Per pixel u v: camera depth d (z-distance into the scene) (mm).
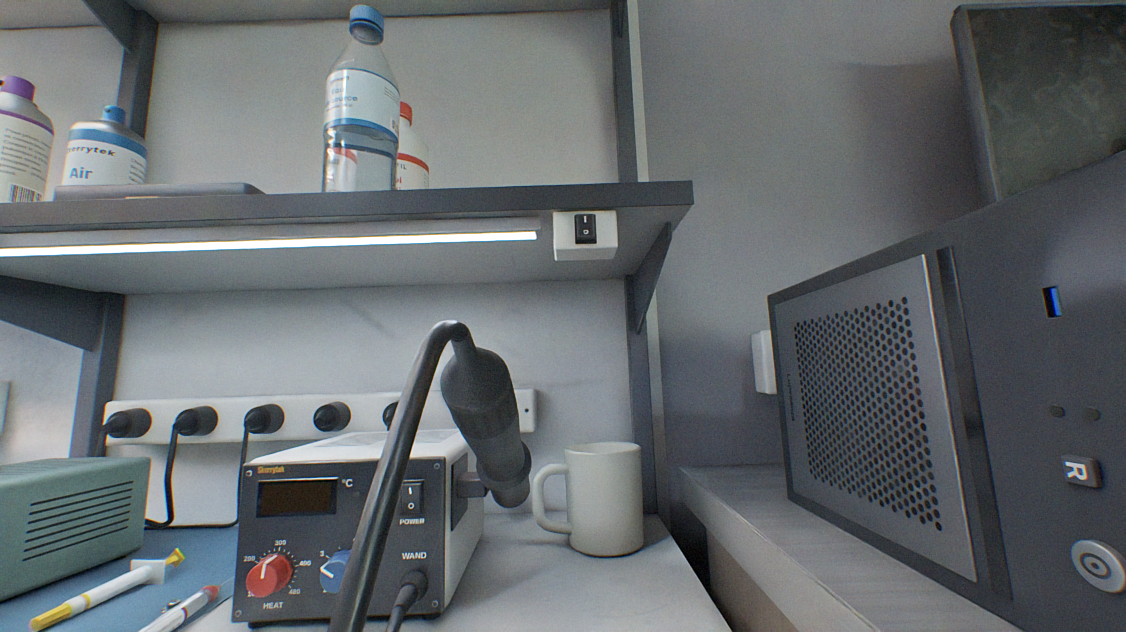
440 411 542
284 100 658
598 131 648
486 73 663
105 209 348
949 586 234
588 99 656
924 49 665
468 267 520
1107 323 162
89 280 524
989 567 210
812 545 301
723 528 403
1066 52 554
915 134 644
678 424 583
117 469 436
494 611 325
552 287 612
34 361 601
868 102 652
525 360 597
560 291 611
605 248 348
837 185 633
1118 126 538
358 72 398
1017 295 194
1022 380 193
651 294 471
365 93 397
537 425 584
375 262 485
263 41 674
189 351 602
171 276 517
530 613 321
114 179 517
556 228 348
